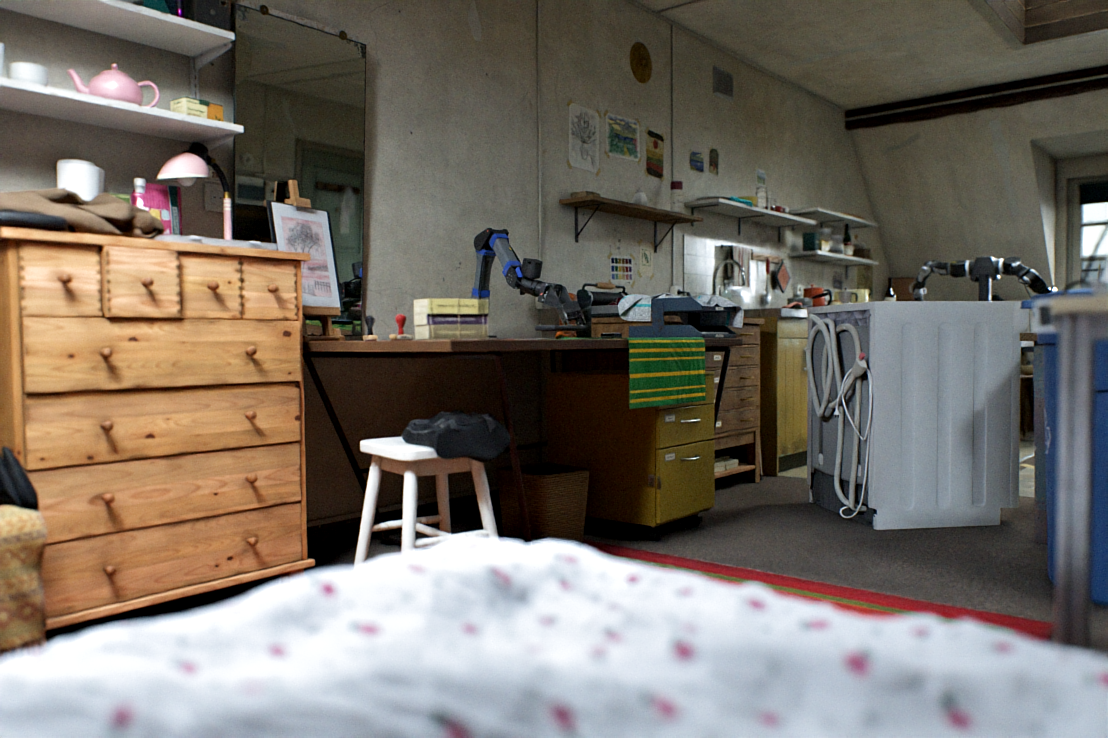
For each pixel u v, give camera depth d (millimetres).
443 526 2734
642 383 2948
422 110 3490
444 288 3601
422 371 3517
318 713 663
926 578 2700
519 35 3924
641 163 4690
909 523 3408
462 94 3659
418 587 1042
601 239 4427
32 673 878
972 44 5328
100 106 2318
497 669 717
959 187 6856
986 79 6053
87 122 2482
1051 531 2600
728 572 2778
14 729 639
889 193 7183
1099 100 5931
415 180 3469
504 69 3853
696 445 3342
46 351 2053
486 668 714
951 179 6840
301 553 2621
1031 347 5555
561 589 1135
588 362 4094
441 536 2429
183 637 928
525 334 3994
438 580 1055
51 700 664
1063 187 7077
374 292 3323
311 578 1037
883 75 5939
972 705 775
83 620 2131
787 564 2884
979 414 3435
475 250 3735
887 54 5501
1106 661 876
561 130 4165
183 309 2318
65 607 2111
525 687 712
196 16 2525
